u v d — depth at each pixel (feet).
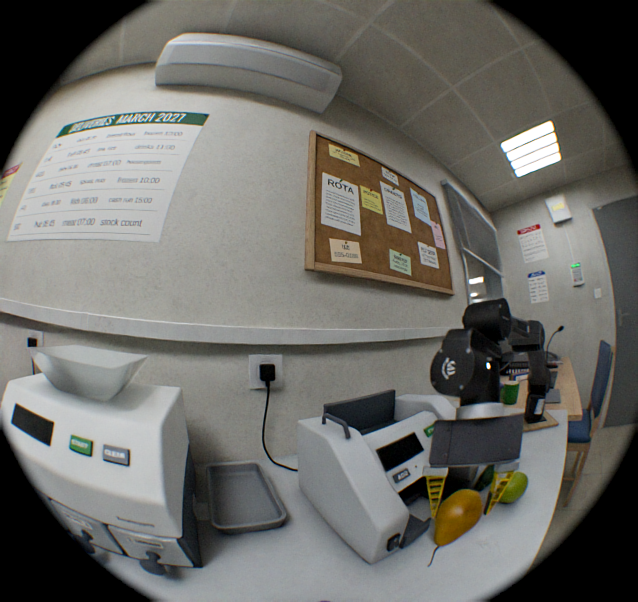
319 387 1.815
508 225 5.223
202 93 1.554
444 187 3.750
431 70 1.789
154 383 1.184
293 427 1.642
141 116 1.174
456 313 3.134
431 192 3.256
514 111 1.807
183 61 1.027
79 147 0.770
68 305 0.847
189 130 1.482
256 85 1.763
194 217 1.493
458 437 0.575
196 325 1.359
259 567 0.358
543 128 1.683
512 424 0.476
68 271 0.860
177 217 1.421
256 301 1.670
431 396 1.288
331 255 1.997
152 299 1.272
